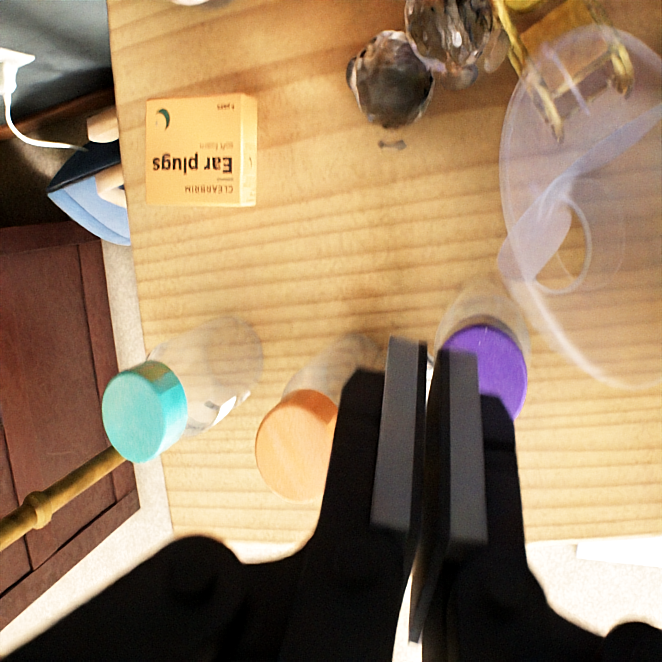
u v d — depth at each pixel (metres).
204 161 0.322
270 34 0.324
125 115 0.356
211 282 0.357
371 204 0.323
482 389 0.214
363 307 0.333
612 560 1.047
